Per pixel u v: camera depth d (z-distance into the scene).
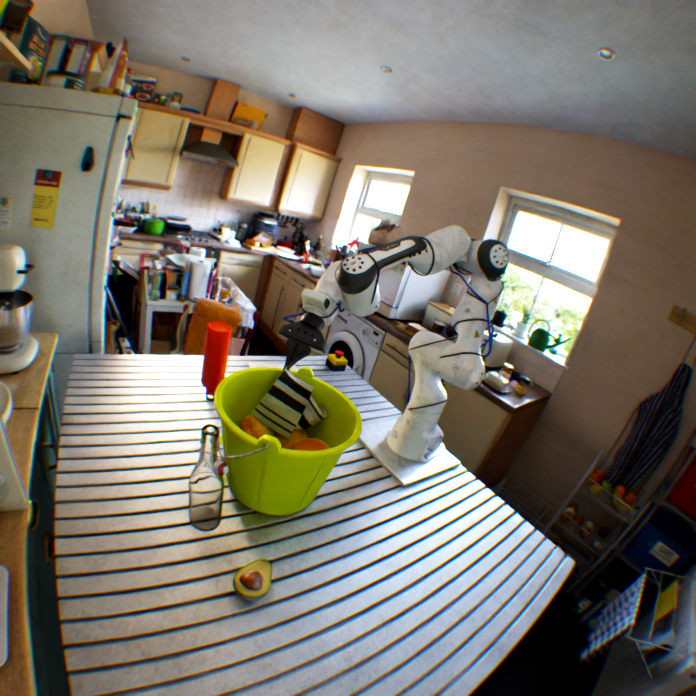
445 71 1.688
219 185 3.438
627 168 1.506
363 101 2.713
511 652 1.089
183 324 1.826
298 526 0.708
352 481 0.908
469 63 1.486
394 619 0.543
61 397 1.148
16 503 0.381
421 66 1.722
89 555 0.444
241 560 0.576
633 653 0.637
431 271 0.922
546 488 1.944
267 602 0.506
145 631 0.362
